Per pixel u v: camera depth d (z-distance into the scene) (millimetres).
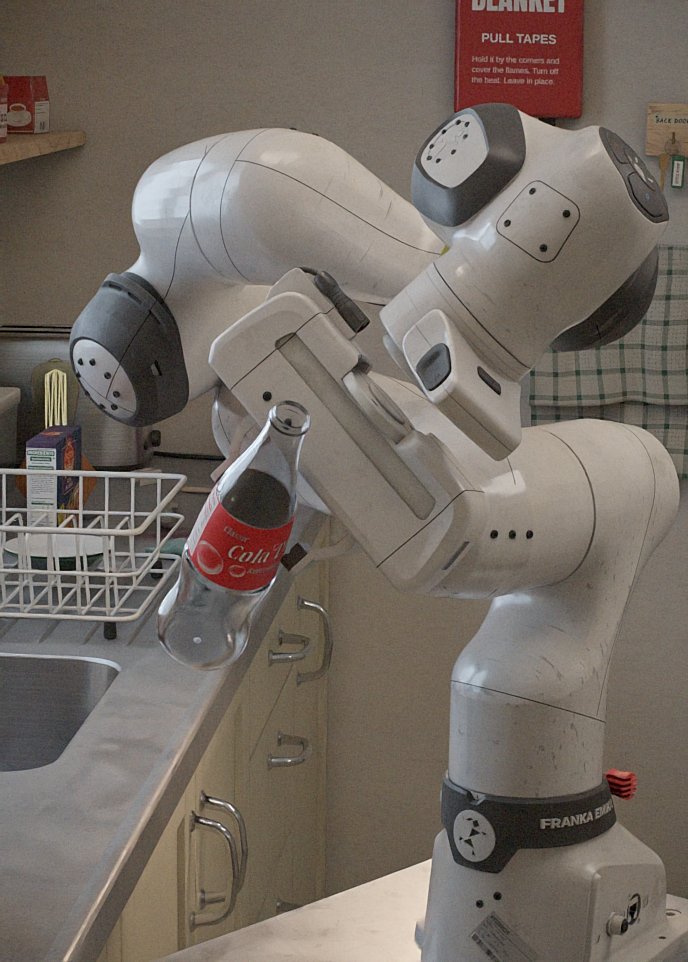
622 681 3634
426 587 1519
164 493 3318
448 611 3639
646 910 1825
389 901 1928
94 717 2242
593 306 1490
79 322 1850
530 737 1717
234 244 1722
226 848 2329
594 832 1749
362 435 1521
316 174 1707
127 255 3589
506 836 1728
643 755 3651
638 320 1612
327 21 3502
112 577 2723
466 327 1475
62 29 3538
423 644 3651
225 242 1726
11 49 3550
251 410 1540
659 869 1837
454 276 1482
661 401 3467
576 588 1740
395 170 3532
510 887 1736
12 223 3596
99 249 3591
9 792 2015
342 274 1715
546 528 1671
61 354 3398
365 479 1517
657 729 3642
